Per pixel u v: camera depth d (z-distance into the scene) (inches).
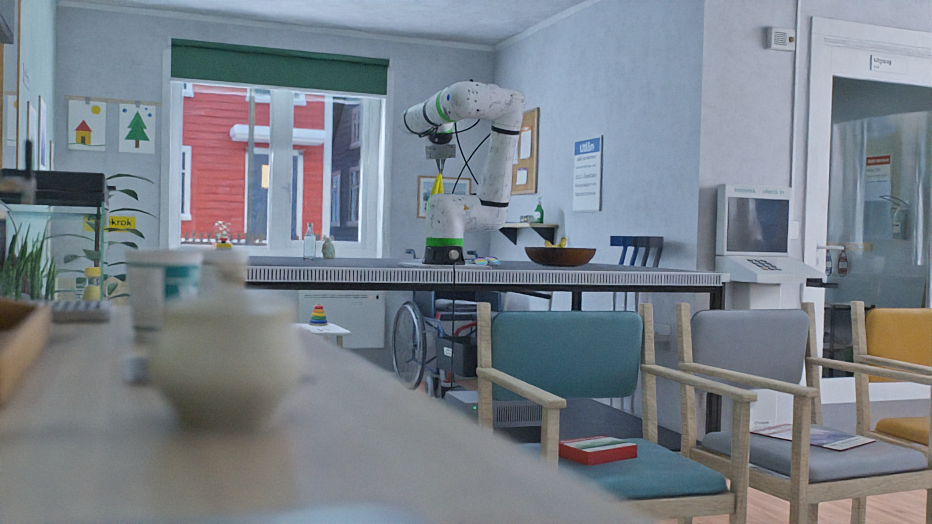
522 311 100.08
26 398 22.81
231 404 19.41
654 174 177.66
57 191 77.94
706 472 87.60
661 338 170.41
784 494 92.28
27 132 153.47
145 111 222.67
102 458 17.06
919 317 121.39
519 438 140.48
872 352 120.20
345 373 28.31
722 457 108.36
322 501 14.69
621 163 189.54
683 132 168.66
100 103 218.99
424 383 247.36
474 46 252.53
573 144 209.98
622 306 179.78
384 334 244.06
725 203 161.31
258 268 112.47
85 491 14.90
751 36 166.92
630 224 185.78
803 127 171.79
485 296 240.11
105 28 219.46
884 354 120.49
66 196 78.20
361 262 140.61
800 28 170.81
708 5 163.39
